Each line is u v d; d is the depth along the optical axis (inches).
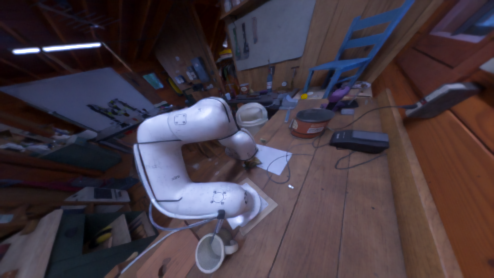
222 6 39.82
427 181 10.36
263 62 48.08
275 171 17.63
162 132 5.98
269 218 12.93
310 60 40.50
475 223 7.04
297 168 17.16
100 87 67.02
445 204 8.62
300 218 12.23
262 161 19.90
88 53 93.22
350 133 17.47
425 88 14.98
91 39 74.04
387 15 22.90
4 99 89.16
